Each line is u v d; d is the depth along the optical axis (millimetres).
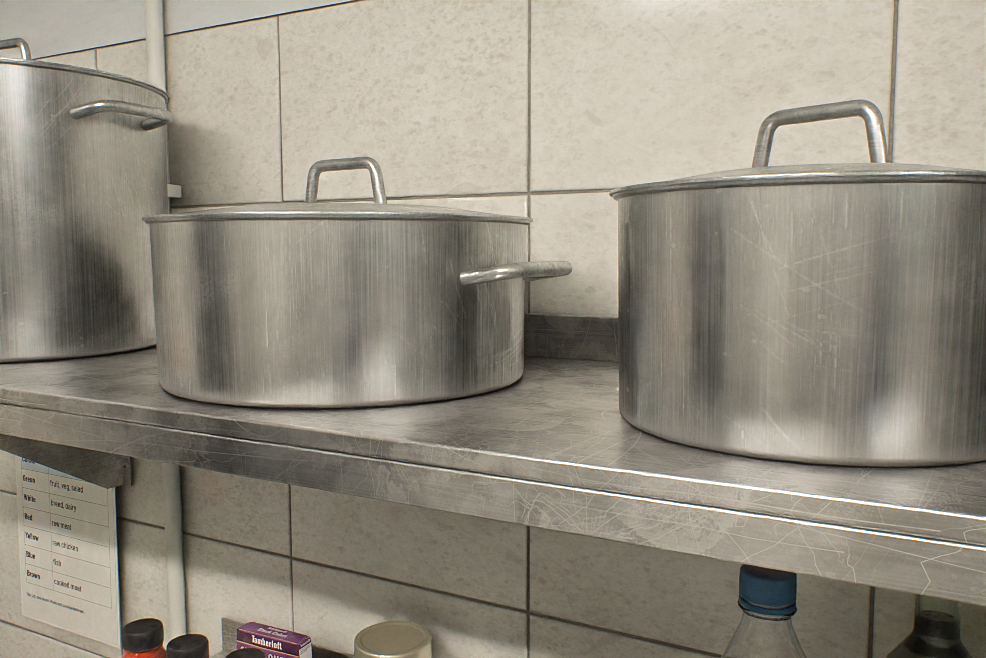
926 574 322
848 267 366
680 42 691
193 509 1022
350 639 917
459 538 837
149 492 1058
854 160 635
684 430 415
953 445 375
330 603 926
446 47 798
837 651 671
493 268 522
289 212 498
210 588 1018
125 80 788
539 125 758
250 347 516
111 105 733
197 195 975
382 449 443
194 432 513
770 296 380
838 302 369
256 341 515
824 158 645
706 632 721
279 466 480
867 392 370
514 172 775
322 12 866
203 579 1023
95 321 775
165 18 977
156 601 1069
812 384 376
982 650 620
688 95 692
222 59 939
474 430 459
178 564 1019
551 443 428
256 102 920
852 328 369
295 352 512
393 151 837
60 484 1122
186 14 960
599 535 387
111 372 680
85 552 1106
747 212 382
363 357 516
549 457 399
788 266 375
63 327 754
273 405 518
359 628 909
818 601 674
